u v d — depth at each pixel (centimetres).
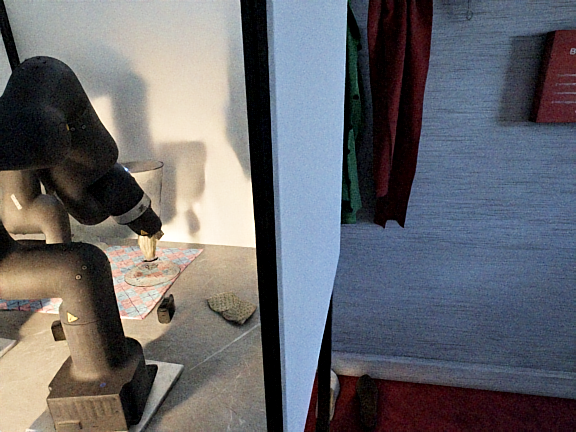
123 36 104.2
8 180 71.8
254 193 33.7
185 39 100.9
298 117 39.3
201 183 116.0
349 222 140.6
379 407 162.5
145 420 59.3
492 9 118.0
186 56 102.6
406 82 122.4
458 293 156.2
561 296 149.2
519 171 134.4
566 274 145.6
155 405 62.0
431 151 137.0
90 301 53.6
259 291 37.6
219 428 58.9
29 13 107.6
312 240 55.0
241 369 70.6
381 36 119.3
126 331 82.1
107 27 104.3
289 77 34.1
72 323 54.2
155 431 58.7
